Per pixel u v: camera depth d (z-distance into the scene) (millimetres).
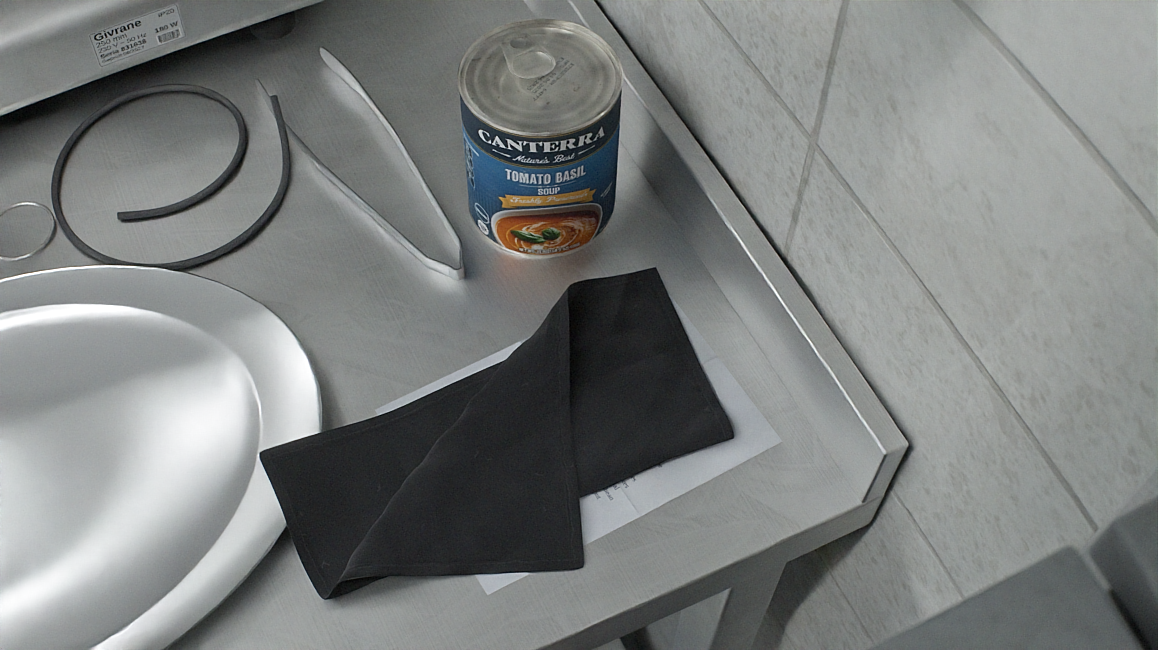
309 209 791
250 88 844
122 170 806
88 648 630
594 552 678
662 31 744
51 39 771
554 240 761
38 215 787
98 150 815
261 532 664
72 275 746
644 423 714
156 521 676
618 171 811
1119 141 421
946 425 616
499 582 667
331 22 877
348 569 652
